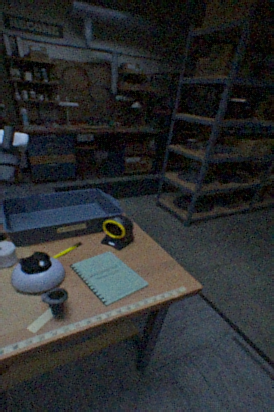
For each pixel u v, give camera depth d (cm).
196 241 221.3
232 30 172.2
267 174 250.7
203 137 420.0
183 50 359.3
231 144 231.9
